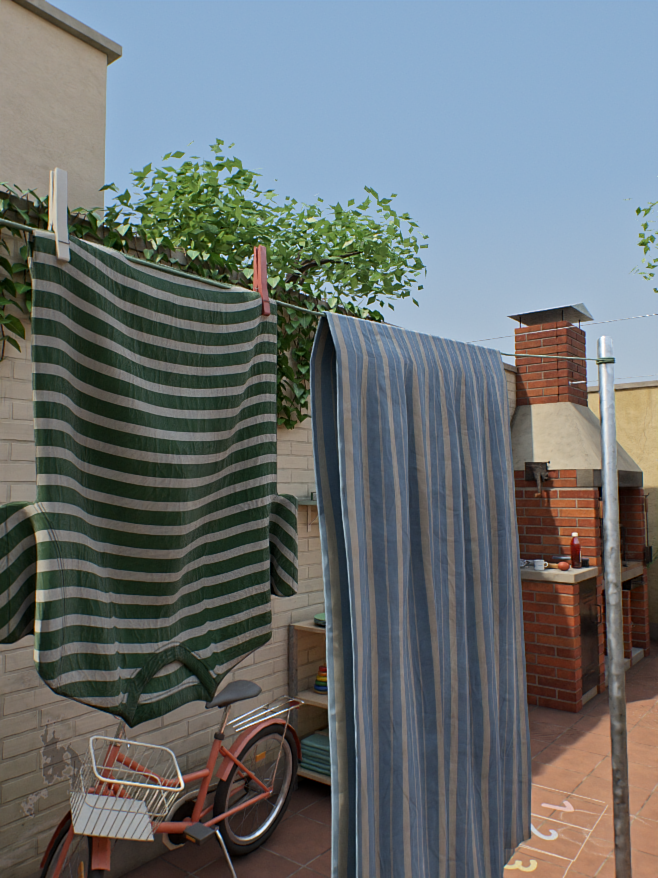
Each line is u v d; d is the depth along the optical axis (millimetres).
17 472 2294
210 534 754
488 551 1200
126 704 639
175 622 702
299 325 3502
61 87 6093
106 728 2512
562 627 4394
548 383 5509
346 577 930
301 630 3399
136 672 653
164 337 678
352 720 922
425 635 1024
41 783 2308
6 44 5708
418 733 1007
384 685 937
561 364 5449
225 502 765
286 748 2841
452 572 1100
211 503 749
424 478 1026
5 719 2223
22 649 2278
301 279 6737
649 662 5544
